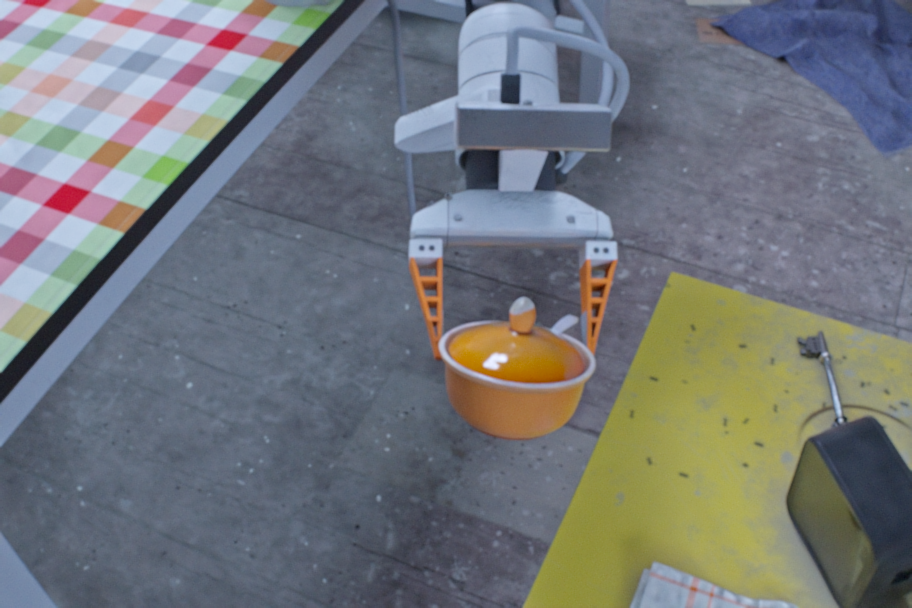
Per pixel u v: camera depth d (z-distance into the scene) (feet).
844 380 2.738
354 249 6.379
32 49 3.183
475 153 2.305
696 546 2.432
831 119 7.088
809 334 2.847
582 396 5.592
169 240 2.856
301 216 6.590
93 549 5.052
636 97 7.297
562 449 5.373
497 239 2.307
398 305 6.066
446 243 2.299
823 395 2.708
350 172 6.854
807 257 6.216
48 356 2.510
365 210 6.608
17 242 2.593
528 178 2.202
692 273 6.157
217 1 3.311
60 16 3.305
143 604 4.848
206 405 5.632
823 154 6.843
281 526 5.124
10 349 2.355
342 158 6.951
